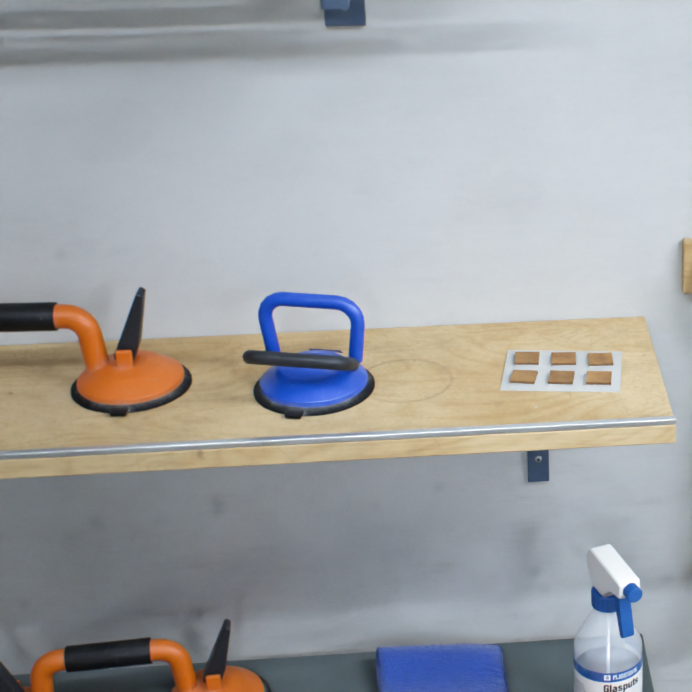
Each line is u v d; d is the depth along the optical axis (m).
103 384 1.665
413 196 1.768
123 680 1.945
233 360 1.757
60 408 1.662
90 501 1.884
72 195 1.723
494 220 1.791
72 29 1.648
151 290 1.780
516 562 1.989
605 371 1.730
